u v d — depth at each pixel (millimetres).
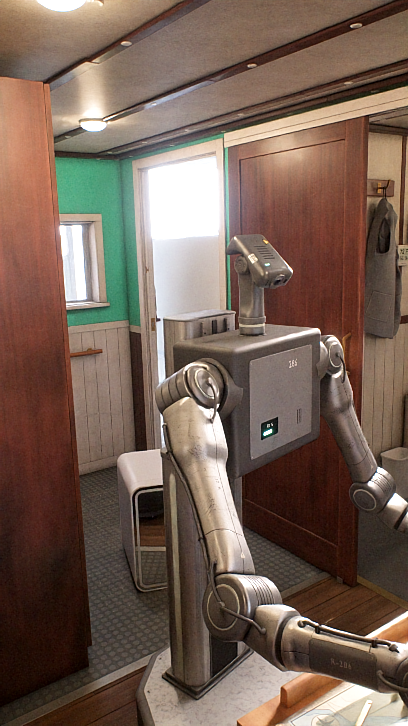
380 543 2929
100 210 3717
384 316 3062
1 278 1757
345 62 1855
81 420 3860
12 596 1929
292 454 2761
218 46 1664
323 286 2457
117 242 3816
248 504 3081
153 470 2645
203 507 1078
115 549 2950
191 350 1335
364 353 3219
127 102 2297
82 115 2506
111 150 3416
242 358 1282
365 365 3236
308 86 2138
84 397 3847
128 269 3851
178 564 1590
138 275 3732
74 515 2015
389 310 3064
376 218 3030
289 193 2538
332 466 2563
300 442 1500
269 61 1778
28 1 1316
